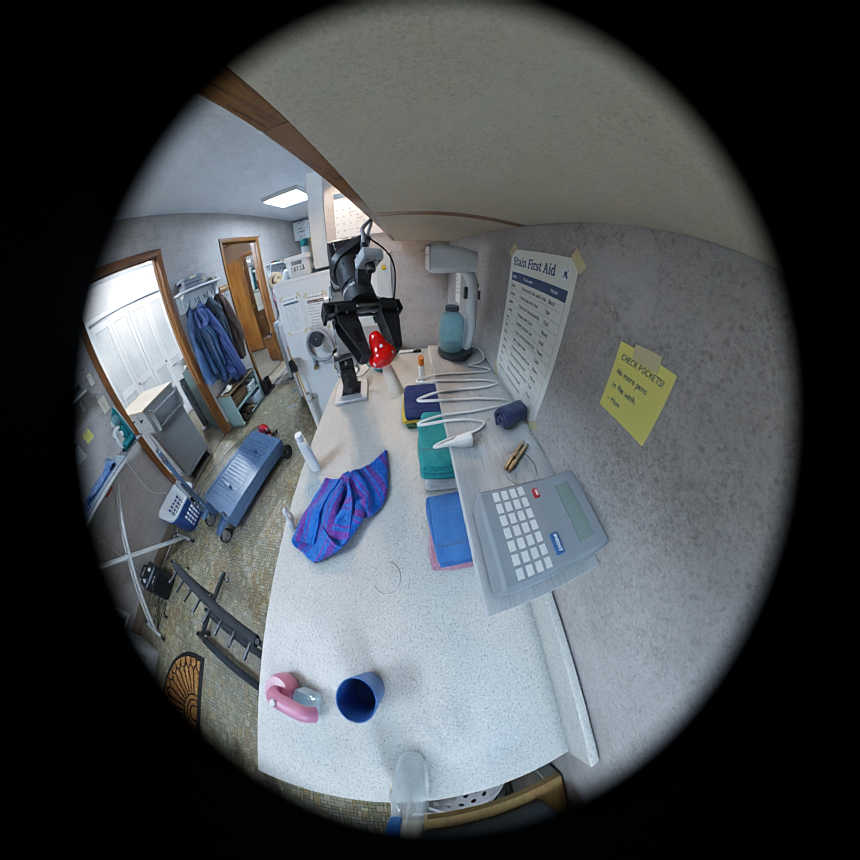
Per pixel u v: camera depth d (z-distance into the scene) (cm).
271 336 296.1
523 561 16.9
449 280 101.9
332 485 50.8
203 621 28.2
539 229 26.3
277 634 22.6
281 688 13.5
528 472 30.6
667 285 9.5
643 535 13.1
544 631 25.2
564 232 21.1
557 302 26.3
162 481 71.8
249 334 343.1
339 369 74.4
